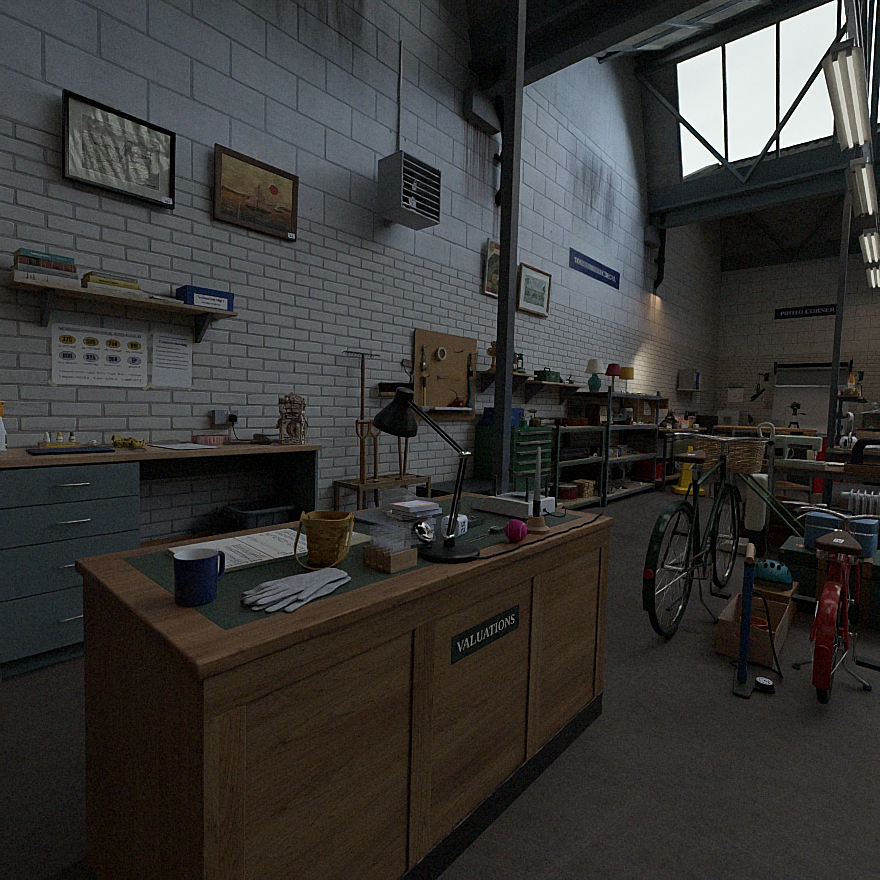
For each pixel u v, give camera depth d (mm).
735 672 2248
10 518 2002
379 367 4026
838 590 1970
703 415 9937
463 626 1273
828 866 1309
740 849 1353
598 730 1837
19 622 2043
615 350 7324
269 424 3349
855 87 3627
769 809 1492
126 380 2712
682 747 1757
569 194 6078
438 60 4306
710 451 3270
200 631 876
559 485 5812
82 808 1425
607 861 1306
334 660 969
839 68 3477
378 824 1093
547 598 1585
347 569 1221
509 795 1472
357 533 1551
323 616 952
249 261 3183
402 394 1446
